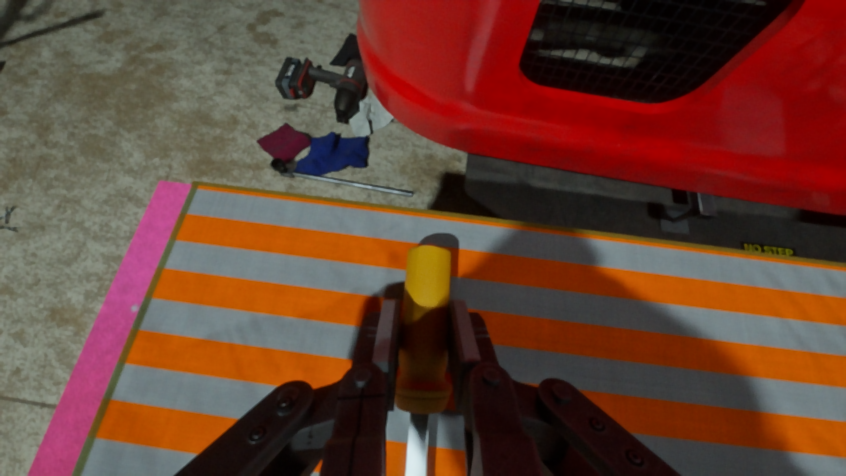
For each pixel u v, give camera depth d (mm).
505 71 388
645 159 475
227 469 60
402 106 514
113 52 1141
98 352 139
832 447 134
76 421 130
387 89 508
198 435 129
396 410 134
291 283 151
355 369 86
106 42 1156
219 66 1131
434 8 343
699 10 1310
